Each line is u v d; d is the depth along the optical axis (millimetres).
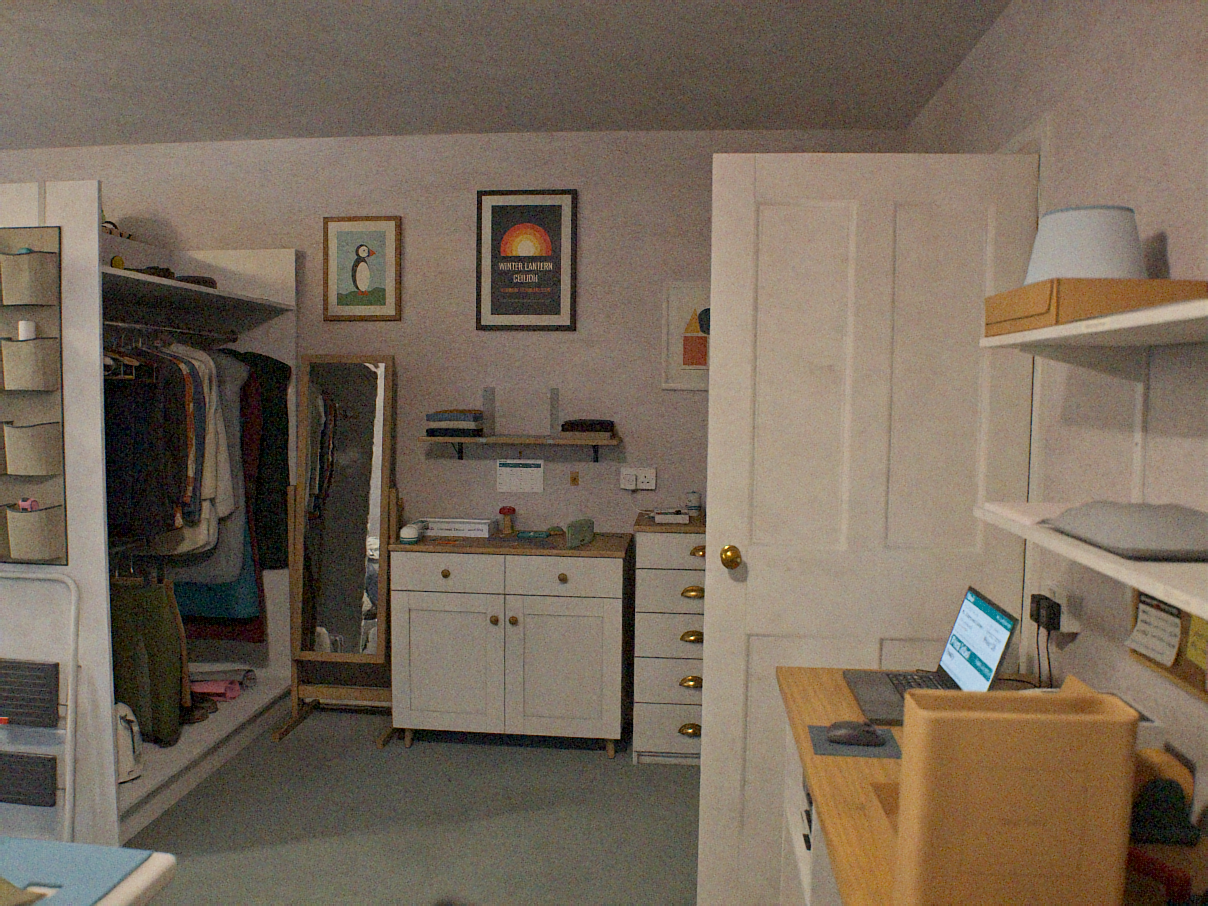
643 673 3396
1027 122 2282
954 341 2251
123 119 3556
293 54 2866
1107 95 1825
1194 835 1308
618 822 2971
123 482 2974
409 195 3838
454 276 3843
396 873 2626
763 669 2352
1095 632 1856
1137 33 1691
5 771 2567
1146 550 1226
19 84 3106
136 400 3036
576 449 3845
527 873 2643
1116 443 1783
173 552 3292
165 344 3869
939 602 2286
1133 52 1709
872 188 2232
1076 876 1045
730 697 2352
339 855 2721
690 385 3758
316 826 2901
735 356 2292
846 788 1527
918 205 2233
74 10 2487
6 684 2582
